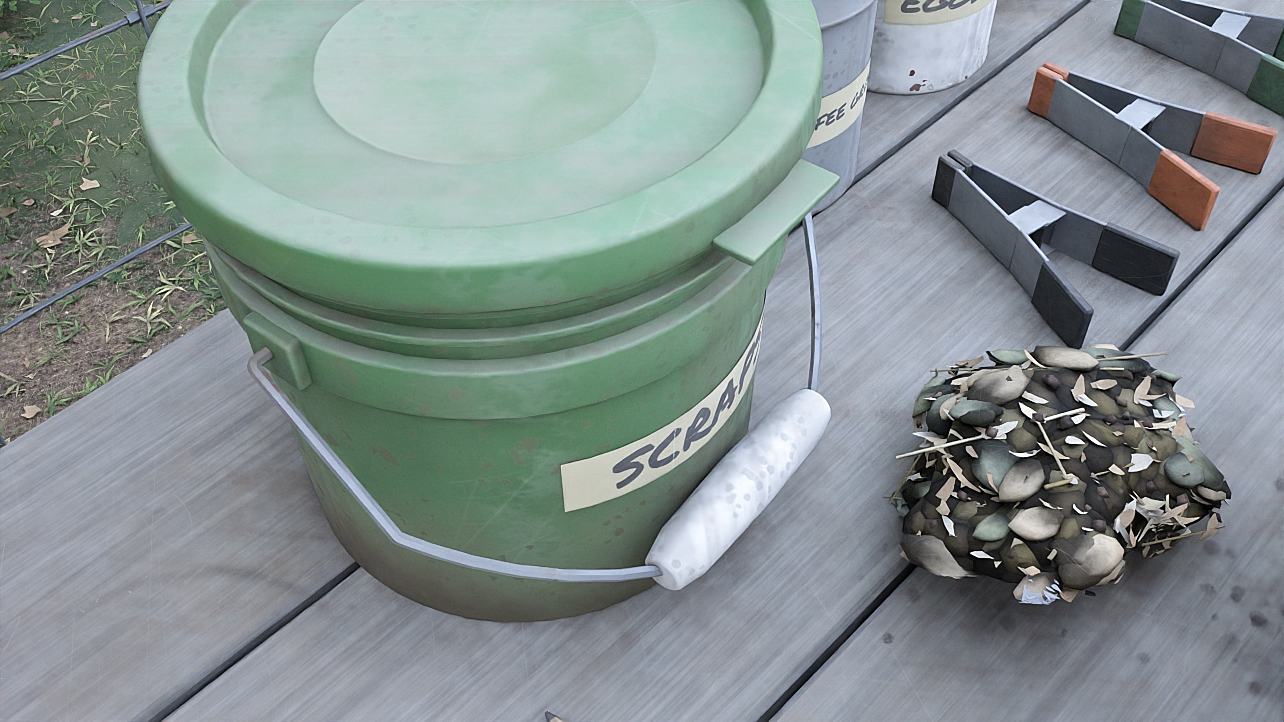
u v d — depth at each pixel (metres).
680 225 0.345
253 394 0.561
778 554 0.504
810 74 0.383
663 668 0.472
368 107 0.391
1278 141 0.666
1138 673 0.467
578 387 0.380
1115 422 0.479
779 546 0.506
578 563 0.459
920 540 0.460
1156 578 0.494
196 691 0.475
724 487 0.449
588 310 0.365
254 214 0.345
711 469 0.470
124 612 0.490
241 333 0.586
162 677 0.471
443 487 0.422
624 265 0.343
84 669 0.474
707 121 0.384
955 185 0.621
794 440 0.466
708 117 0.385
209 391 0.563
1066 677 0.467
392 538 0.393
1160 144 0.663
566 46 0.410
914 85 0.692
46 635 0.484
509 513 0.430
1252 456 0.532
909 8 0.657
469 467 0.411
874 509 0.517
